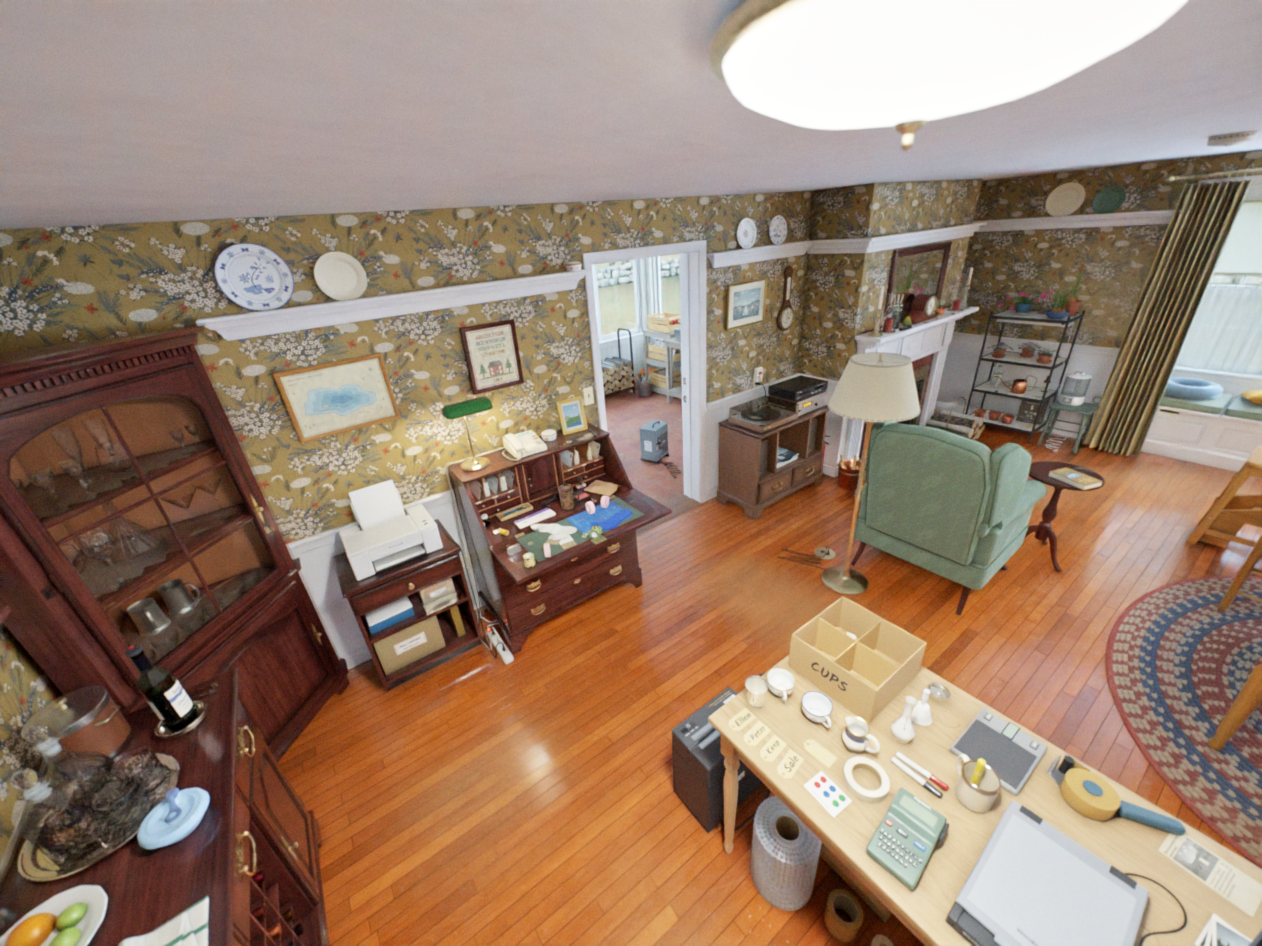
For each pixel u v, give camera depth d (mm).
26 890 1132
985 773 1299
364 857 1967
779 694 1605
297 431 2314
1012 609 2884
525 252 2687
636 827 1989
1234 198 3544
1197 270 3769
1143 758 2077
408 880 1884
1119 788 1305
